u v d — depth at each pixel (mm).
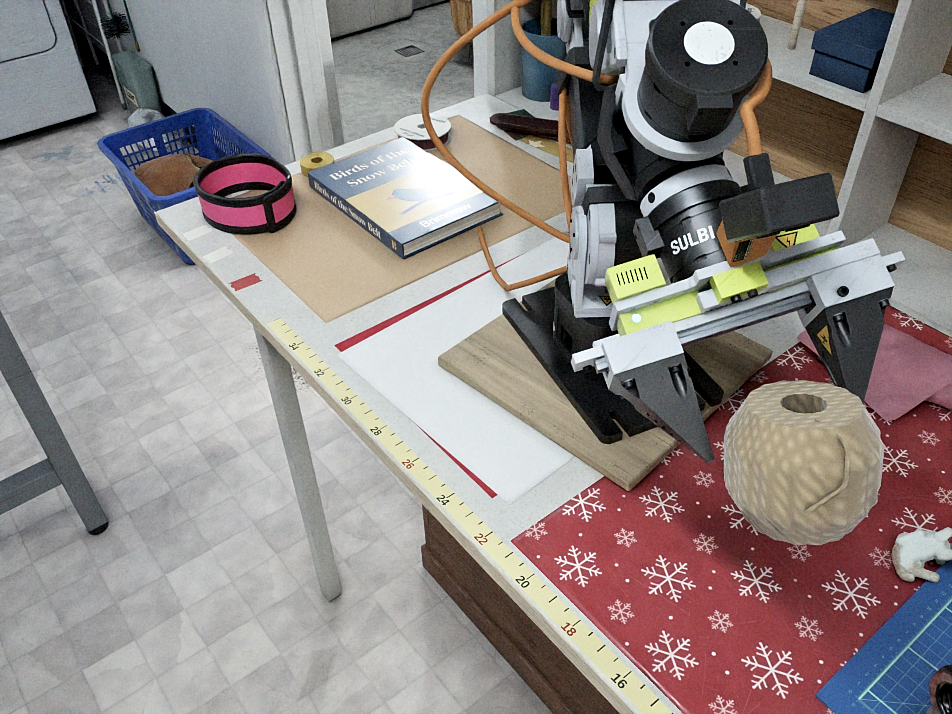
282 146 2379
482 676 1518
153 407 2058
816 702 555
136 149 3084
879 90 807
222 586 1670
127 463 1921
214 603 1641
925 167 927
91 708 1485
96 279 2469
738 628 597
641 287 480
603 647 588
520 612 1398
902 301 877
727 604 612
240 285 918
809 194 413
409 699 1488
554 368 775
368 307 886
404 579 1675
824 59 850
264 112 2408
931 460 712
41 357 2208
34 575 1697
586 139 691
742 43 428
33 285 2453
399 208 993
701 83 422
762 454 438
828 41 835
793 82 877
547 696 1446
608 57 513
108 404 2069
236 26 2301
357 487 1856
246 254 965
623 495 690
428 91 684
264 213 982
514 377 781
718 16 433
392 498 1831
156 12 2782
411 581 1671
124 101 3318
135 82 3050
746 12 434
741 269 471
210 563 1712
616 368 472
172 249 2558
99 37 3494
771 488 438
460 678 1516
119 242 2617
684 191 488
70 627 1607
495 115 1184
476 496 692
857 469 426
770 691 562
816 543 453
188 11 2543
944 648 580
